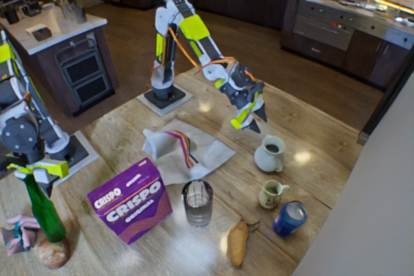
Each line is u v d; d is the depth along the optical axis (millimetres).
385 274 150
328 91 2412
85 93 1991
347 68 2549
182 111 929
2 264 491
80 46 1773
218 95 1002
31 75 2886
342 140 802
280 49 3169
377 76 2323
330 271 279
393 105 607
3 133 315
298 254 529
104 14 4851
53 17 2054
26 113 360
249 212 619
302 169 716
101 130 861
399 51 1987
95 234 573
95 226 589
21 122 330
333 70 2766
